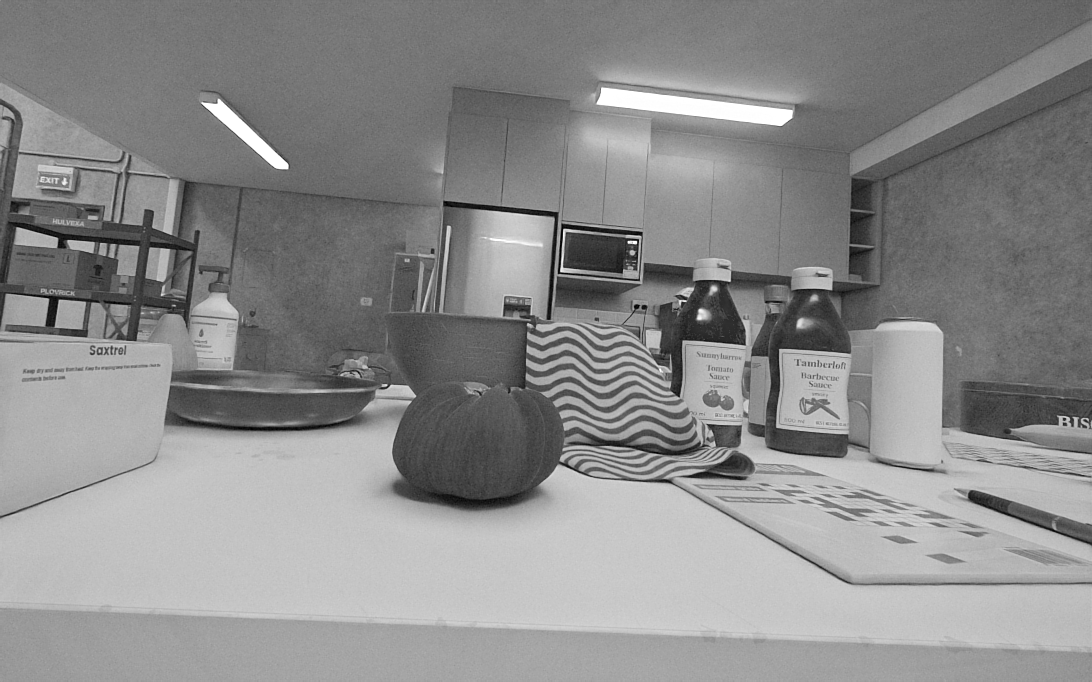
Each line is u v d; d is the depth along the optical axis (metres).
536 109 3.019
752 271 3.310
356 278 5.434
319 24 2.510
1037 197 2.439
